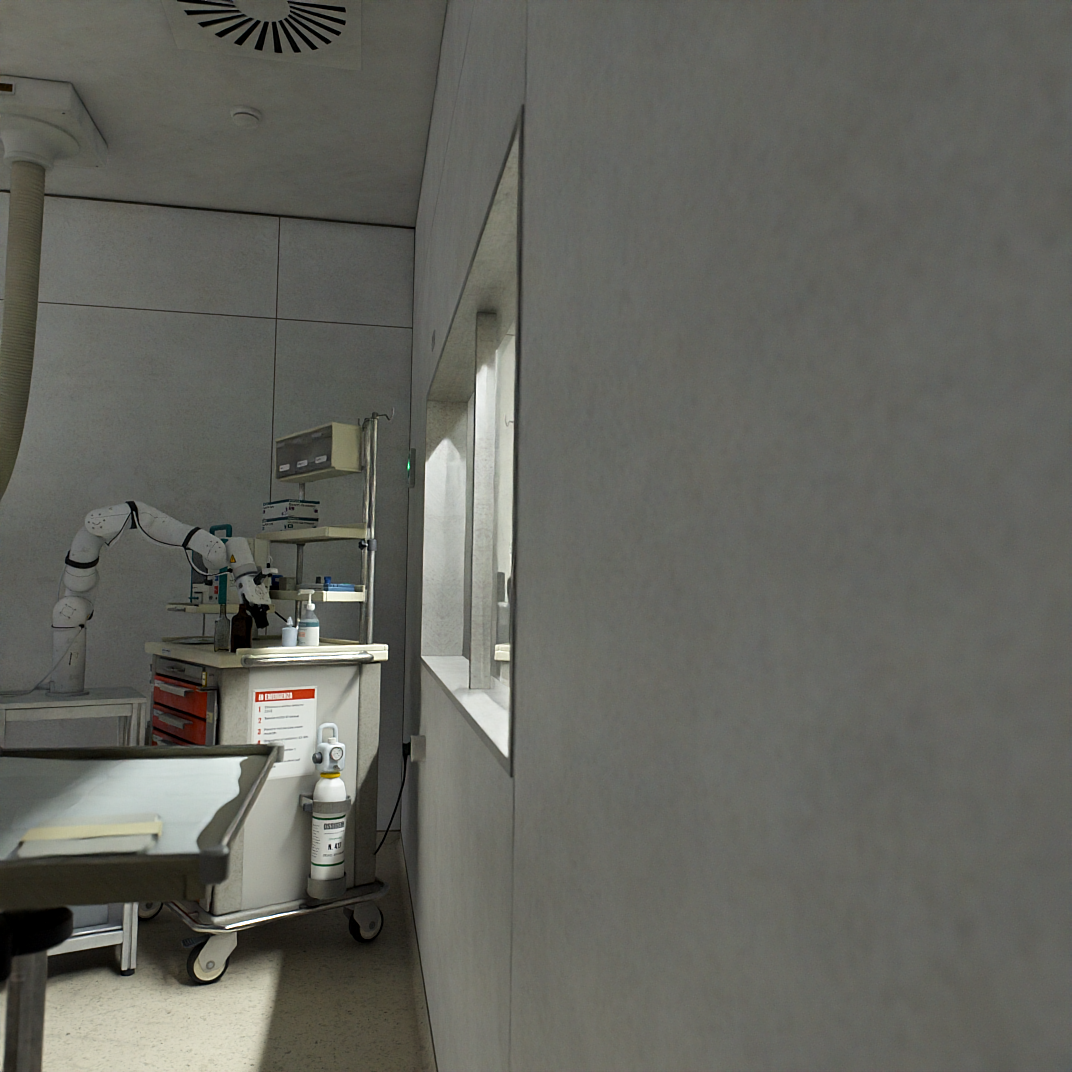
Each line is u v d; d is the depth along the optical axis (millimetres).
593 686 818
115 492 4191
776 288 470
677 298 621
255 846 2843
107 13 2872
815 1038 410
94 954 2968
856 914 379
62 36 2997
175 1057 2327
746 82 515
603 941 762
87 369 4197
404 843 3983
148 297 4266
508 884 1244
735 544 513
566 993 889
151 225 4287
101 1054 2337
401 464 4450
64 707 2750
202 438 4278
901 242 360
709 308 562
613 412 775
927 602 337
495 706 1816
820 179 426
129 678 4158
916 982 337
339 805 2850
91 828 981
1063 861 269
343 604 4359
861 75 393
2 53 3098
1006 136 301
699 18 593
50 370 4166
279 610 4301
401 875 3830
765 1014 460
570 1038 868
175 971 2846
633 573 705
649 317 682
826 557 411
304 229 4423
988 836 301
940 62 338
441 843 2244
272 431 4342
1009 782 292
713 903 531
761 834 470
